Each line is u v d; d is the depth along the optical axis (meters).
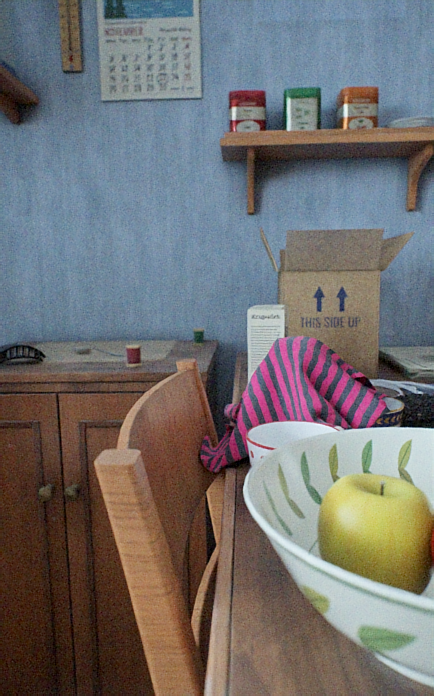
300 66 1.287
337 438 0.395
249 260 1.363
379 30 1.267
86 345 1.280
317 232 0.911
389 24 1.265
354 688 0.260
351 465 0.389
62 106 1.325
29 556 1.007
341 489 0.298
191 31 1.281
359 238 0.914
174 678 0.324
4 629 1.032
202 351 1.169
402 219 1.331
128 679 1.037
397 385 0.914
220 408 1.425
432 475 0.387
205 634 0.503
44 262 1.386
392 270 1.351
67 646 1.032
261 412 0.564
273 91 1.298
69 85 1.317
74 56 1.297
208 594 0.561
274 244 1.354
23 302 1.404
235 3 1.272
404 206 1.326
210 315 1.388
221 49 1.289
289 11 1.270
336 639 0.294
